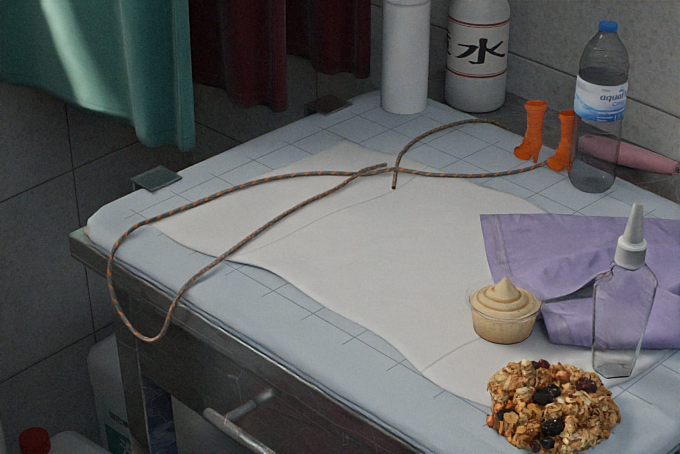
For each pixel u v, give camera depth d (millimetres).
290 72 1740
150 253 1143
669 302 1048
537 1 1388
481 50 1376
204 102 1912
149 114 1278
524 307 1039
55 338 1959
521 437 939
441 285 1112
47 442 1802
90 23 1287
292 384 1049
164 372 1248
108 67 1313
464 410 982
